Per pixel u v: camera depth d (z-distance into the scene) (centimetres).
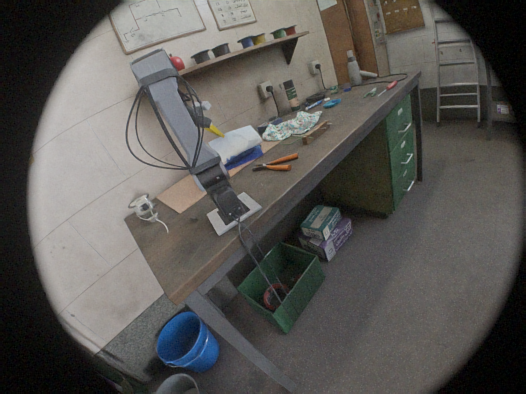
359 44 226.0
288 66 145.3
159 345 104.8
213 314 53.9
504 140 171.3
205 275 49.0
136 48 84.8
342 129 87.1
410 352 85.0
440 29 189.6
